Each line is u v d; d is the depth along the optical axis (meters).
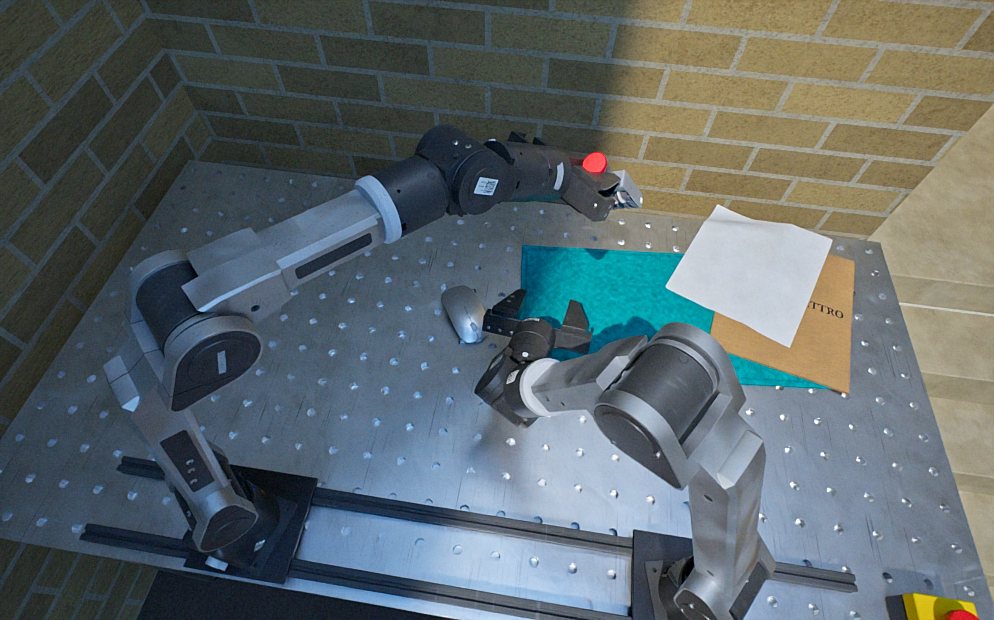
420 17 0.972
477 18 0.958
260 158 1.338
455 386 0.818
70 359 0.835
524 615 0.636
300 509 0.693
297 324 0.875
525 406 0.536
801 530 0.711
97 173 0.991
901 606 0.640
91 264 1.004
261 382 0.818
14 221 0.847
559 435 0.778
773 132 1.060
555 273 0.933
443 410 0.797
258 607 1.289
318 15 0.998
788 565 0.669
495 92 1.079
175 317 0.364
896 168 1.087
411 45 1.021
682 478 0.366
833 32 0.887
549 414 0.529
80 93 0.934
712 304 0.898
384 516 0.711
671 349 0.386
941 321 1.952
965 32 0.858
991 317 1.964
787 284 0.920
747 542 0.454
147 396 0.382
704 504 0.405
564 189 0.557
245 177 1.057
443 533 0.704
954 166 2.161
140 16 1.042
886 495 0.738
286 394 0.808
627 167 1.188
